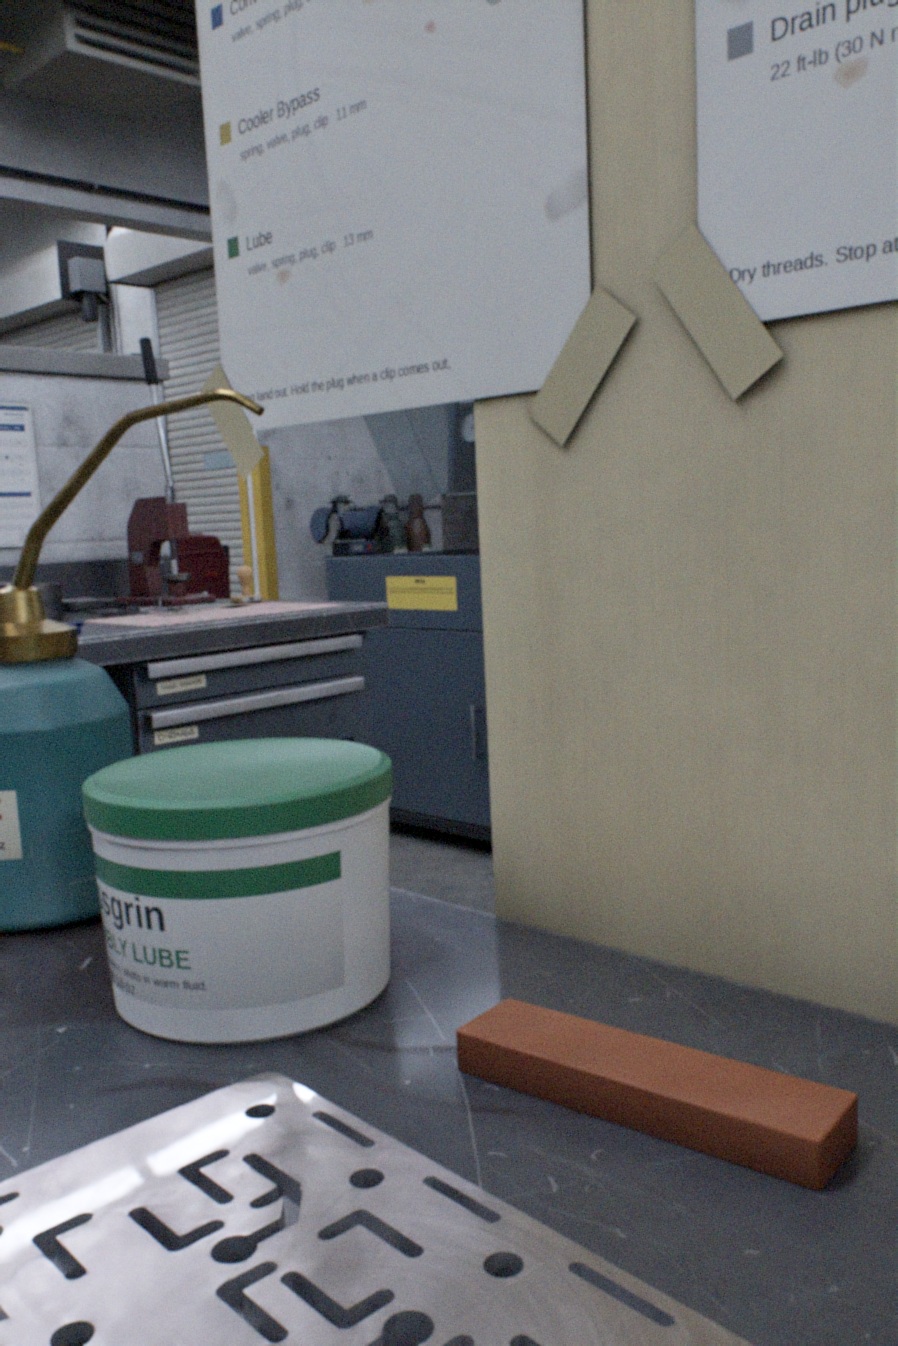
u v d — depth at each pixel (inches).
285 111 17.78
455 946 15.68
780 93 12.34
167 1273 7.21
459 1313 6.72
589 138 14.13
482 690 133.00
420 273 16.28
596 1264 7.10
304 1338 6.57
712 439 13.51
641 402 14.12
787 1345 7.96
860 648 12.60
